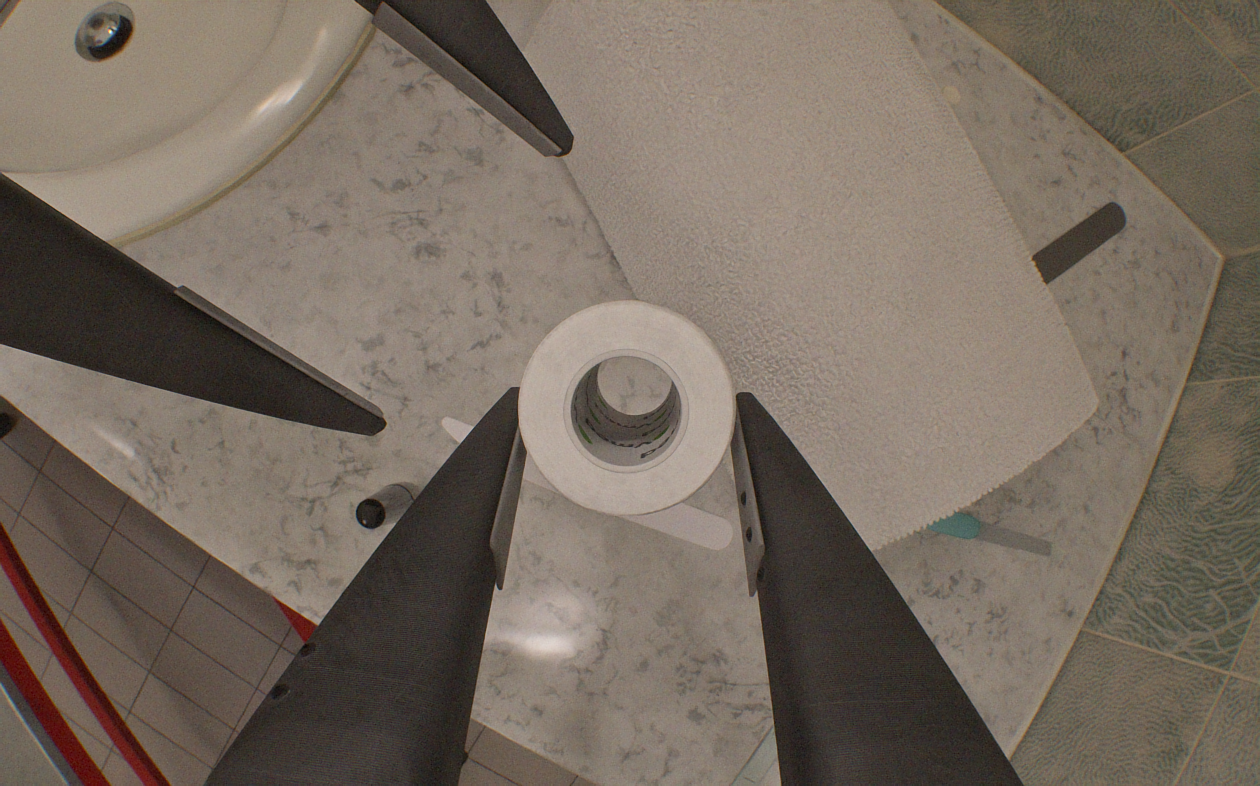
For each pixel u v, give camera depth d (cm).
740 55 31.0
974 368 31.2
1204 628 35.0
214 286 39.3
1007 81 45.8
